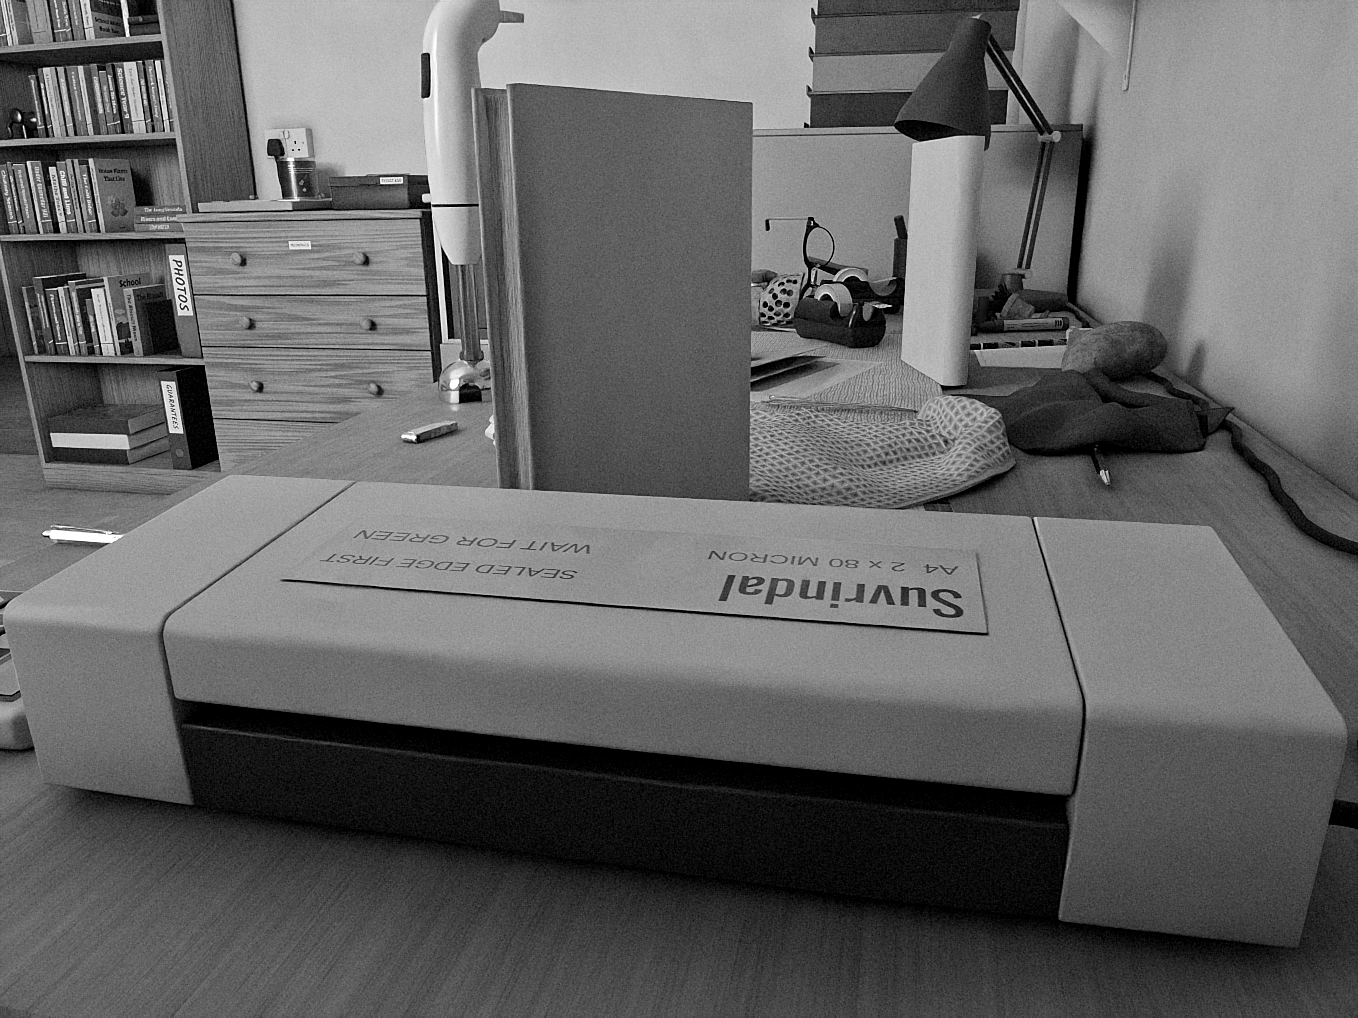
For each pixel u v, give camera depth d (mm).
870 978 229
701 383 492
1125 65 1322
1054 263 1614
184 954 238
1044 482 614
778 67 2705
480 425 783
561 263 410
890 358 1046
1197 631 246
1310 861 218
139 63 2776
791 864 248
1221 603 259
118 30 2869
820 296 1163
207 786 282
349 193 2718
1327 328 673
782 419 680
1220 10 937
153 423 3297
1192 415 699
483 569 290
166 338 3149
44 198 2977
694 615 262
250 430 2924
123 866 270
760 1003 222
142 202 3207
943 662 237
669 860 255
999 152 1580
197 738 277
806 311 1167
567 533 313
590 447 443
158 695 275
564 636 254
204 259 2784
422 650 253
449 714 256
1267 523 534
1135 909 231
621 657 244
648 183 437
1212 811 220
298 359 2818
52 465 3240
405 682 256
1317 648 388
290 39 2969
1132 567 280
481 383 863
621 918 249
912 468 635
